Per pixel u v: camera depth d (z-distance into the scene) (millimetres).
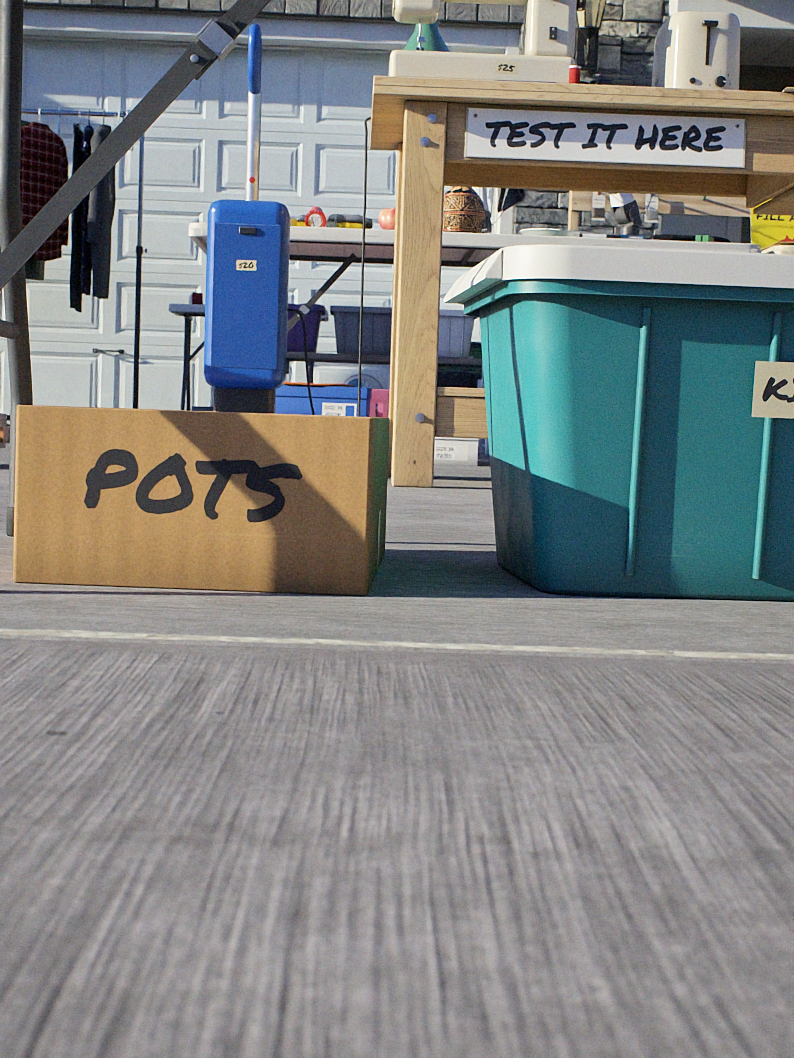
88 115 9829
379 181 10926
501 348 1645
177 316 10954
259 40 4181
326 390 5527
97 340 10951
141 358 10979
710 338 1478
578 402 1479
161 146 10882
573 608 1410
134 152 10878
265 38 10602
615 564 1505
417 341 3688
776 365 1480
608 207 7716
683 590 1514
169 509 1443
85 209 9760
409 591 1500
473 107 3662
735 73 3737
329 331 10984
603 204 7687
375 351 8249
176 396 10989
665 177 4283
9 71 1820
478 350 9897
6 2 1815
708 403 1487
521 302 1502
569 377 1475
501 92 3606
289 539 1443
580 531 1498
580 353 1472
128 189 10891
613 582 1508
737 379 1485
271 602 1375
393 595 1462
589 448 1486
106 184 9767
